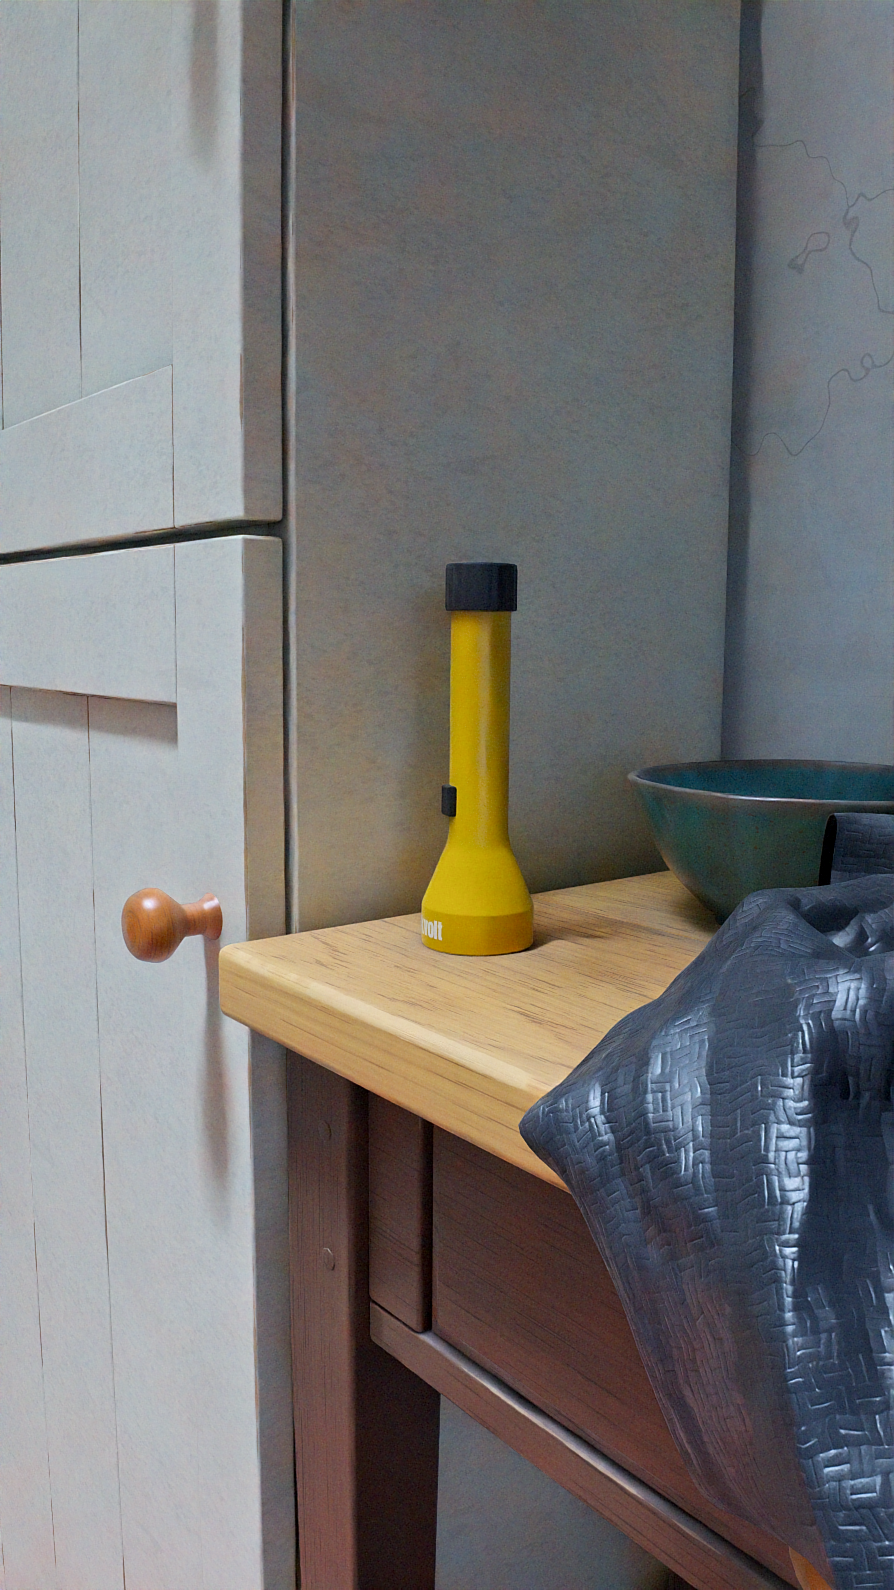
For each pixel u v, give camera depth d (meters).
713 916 0.540
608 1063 0.295
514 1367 0.399
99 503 0.595
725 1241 0.246
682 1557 0.345
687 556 0.647
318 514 0.503
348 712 0.523
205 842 0.530
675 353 0.626
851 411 0.621
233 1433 0.555
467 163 0.531
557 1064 0.353
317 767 0.516
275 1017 0.450
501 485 0.563
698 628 0.659
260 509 0.490
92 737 0.641
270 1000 0.452
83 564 0.615
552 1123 0.297
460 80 0.524
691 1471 0.267
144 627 0.564
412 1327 0.445
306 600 0.504
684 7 0.604
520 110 0.546
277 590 0.499
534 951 0.478
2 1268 0.847
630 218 0.596
